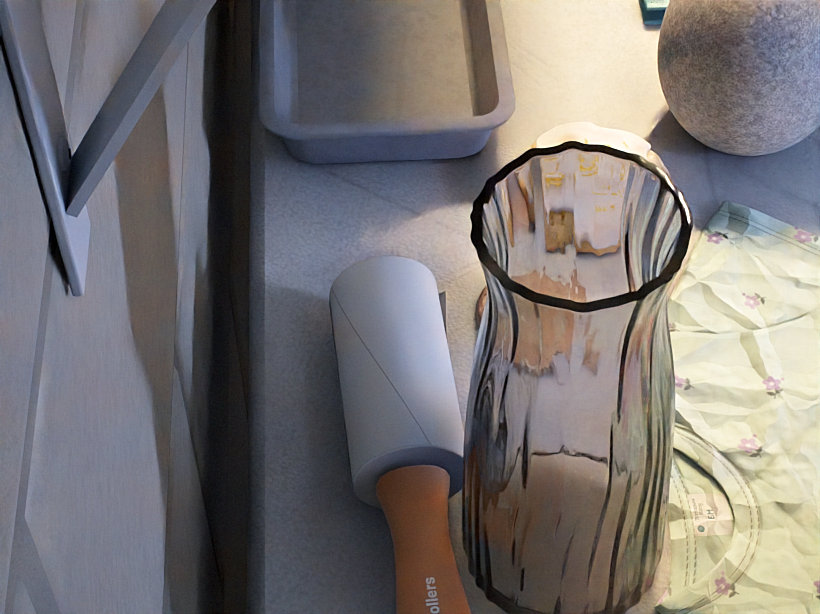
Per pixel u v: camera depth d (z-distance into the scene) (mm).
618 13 837
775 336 691
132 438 469
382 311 642
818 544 623
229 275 873
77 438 378
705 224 739
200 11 310
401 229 737
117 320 451
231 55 975
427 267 722
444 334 655
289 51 806
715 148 752
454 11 831
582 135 754
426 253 727
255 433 664
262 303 708
